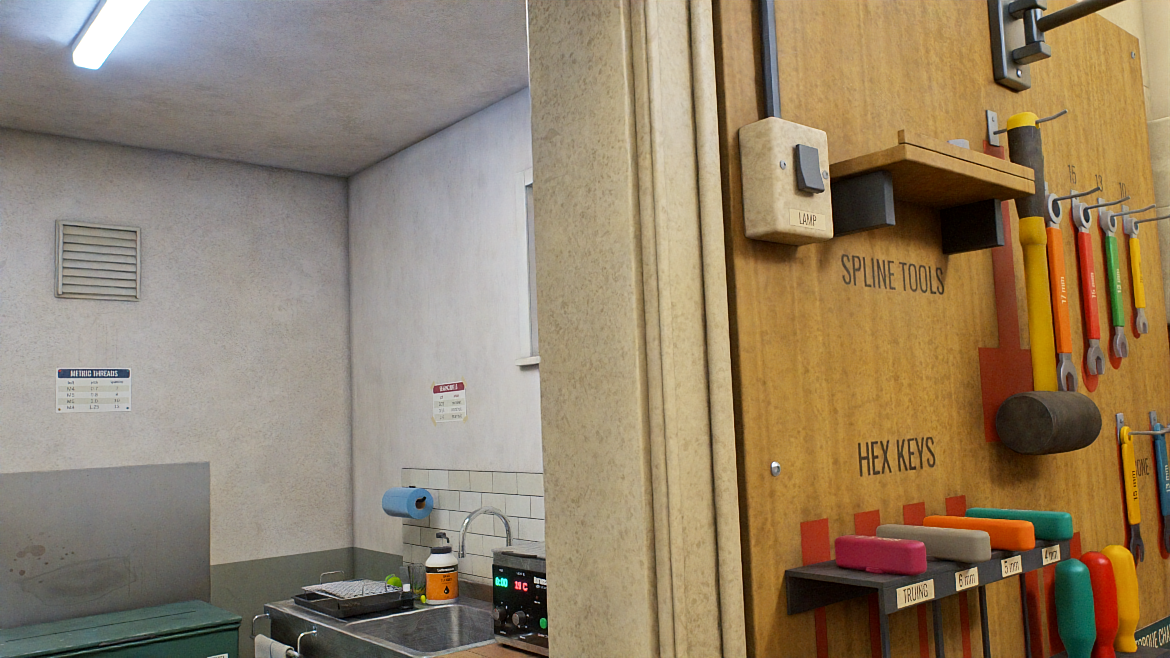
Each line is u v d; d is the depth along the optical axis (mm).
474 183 3459
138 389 3628
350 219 4263
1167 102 1231
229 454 3829
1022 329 892
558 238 647
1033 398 804
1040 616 859
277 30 2679
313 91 3176
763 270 645
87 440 3496
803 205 631
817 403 671
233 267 3915
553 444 645
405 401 3814
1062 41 1023
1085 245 983
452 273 3560
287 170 4112
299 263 4106
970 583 637
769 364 640
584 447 619
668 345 579
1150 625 1020
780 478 635
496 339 3316
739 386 620
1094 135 1056
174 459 3689
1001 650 807
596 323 613
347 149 3857
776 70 656
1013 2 907
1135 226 1089
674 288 593
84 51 2626
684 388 590
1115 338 1021
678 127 610
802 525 645
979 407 824
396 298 3900
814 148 637
